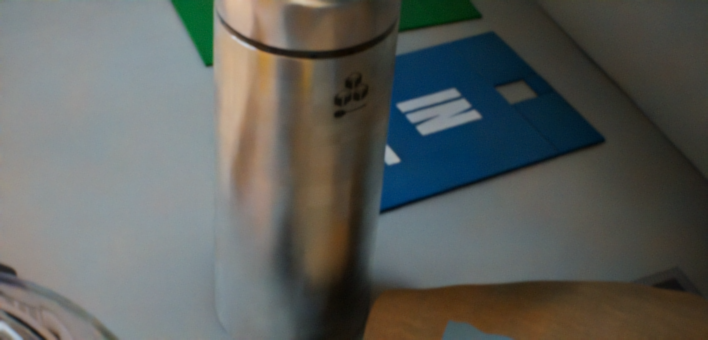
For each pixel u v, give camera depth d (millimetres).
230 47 371
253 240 410
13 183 503
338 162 389
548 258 490
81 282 464
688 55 523
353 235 414
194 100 552
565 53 599
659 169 536
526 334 403
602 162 537
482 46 595
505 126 549
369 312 462
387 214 503
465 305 414
